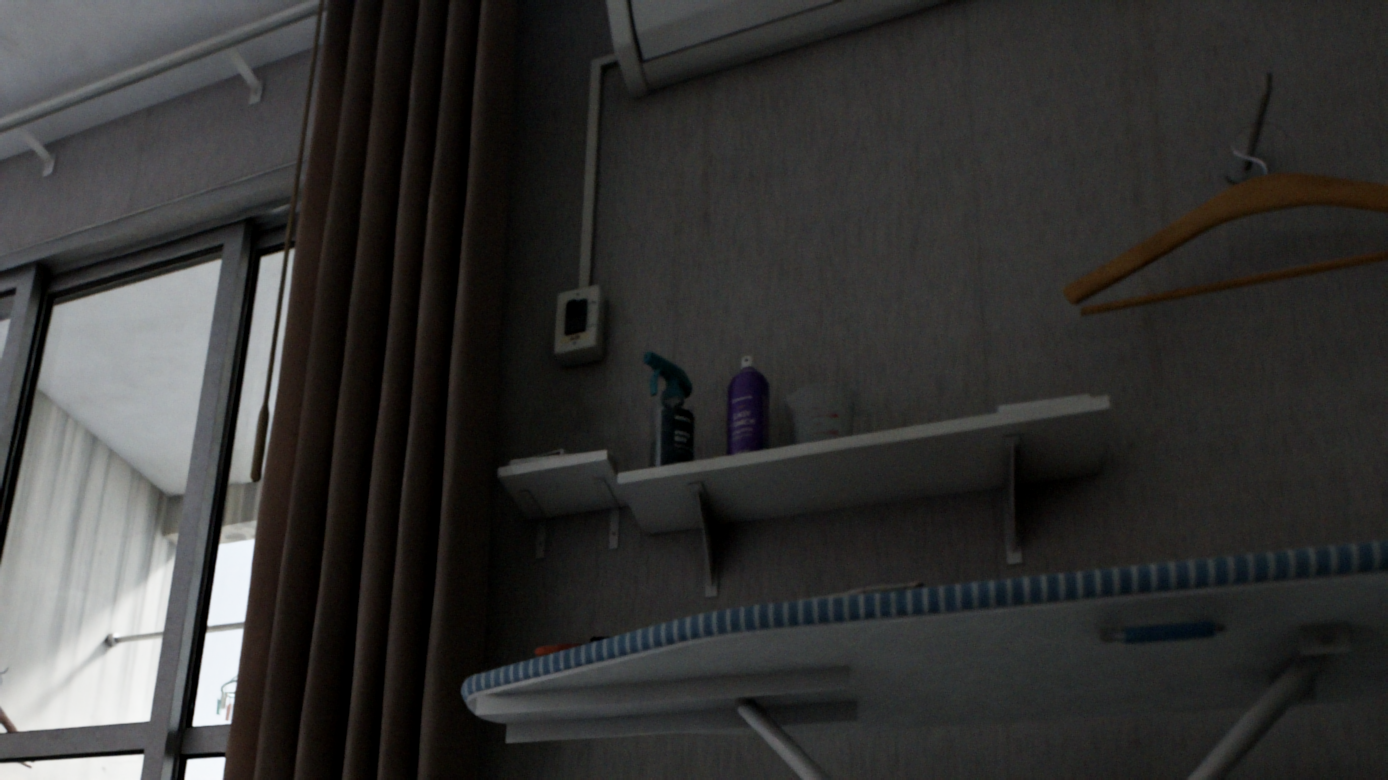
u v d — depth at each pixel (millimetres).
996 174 1641
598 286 1832
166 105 2509
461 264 1749
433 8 1942
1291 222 1454
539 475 1679
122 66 2442
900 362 1622
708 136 1873
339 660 1668
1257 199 1403
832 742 1511
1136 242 1529
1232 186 1423
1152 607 1036
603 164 1949
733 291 1770
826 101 1797
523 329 1921
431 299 1750
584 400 1829
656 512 1648
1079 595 1040
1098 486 1461
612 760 1634
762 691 1251
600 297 1835
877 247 1688
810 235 1741
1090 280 1461
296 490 1746
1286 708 1114
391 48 1956
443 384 1746
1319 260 1427
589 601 1722
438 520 1744
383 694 1640
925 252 1653
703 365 1755
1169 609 1037
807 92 1817
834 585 1570
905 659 1190
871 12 1777
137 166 2491
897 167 1711
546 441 1837
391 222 1887
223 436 2298
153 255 2486
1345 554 954
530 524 1805
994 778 1415
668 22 1834
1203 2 1585
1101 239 1550
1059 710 1285
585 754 1654
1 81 2506
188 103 2478
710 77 1906
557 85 2044
